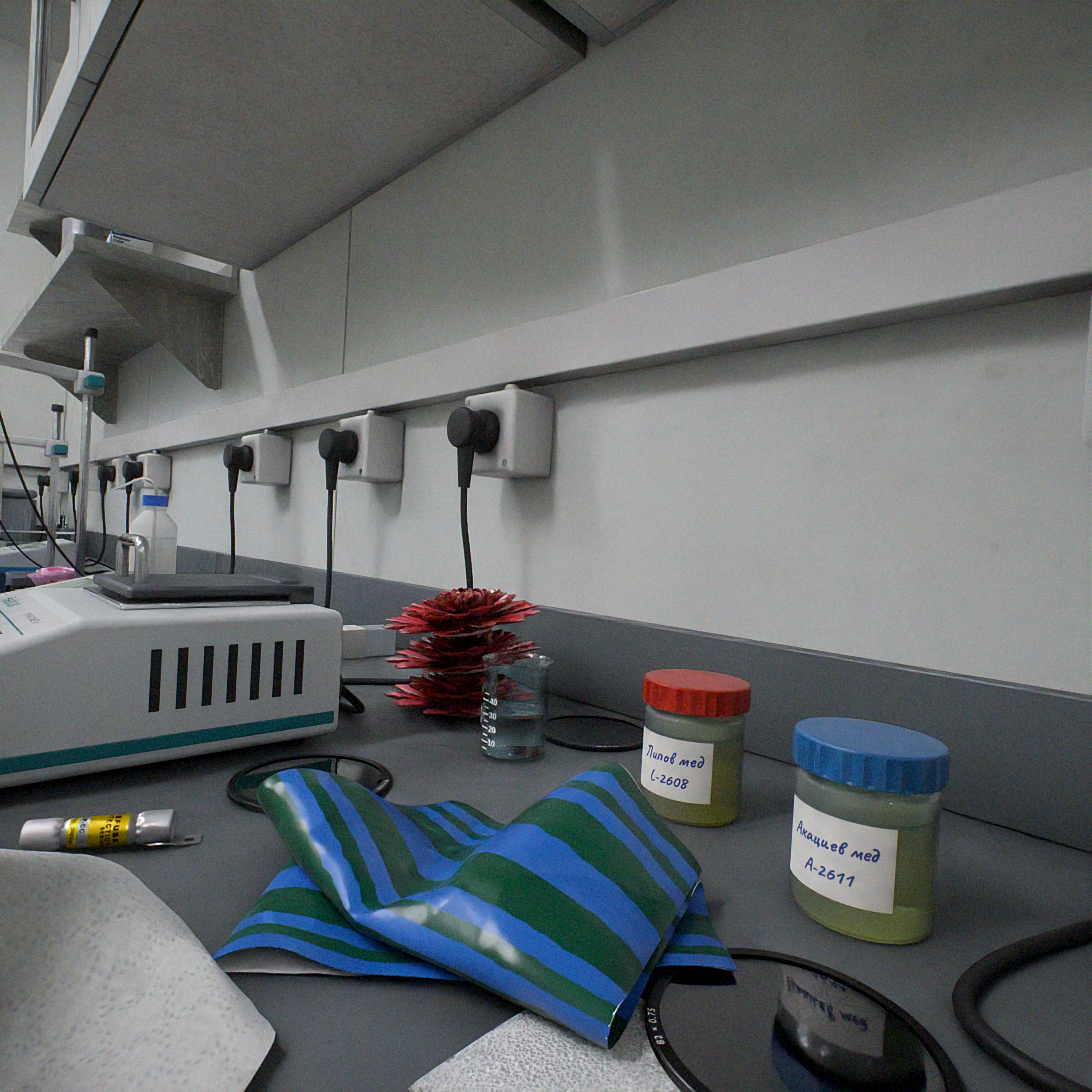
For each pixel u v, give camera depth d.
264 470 1.022
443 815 0.326
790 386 0.468
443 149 0.781
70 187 0.923
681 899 0.241
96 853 0.279
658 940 0.219
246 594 0.429
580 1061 0.180
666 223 0.549
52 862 0.199
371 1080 0.173
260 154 0.813
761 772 0.427
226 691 0.387
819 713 0.431
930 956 0.240
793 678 0.444
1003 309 0.379
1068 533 0.355
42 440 1.194
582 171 0.619
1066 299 0.359
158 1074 0.167
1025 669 0.367
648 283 0.560
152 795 0.340
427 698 0.535
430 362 0.733
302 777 0.280
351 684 0.597
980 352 0.387
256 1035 0.179
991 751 0.364
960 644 0.389
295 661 0.414
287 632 0.409
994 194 0.358
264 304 1.152
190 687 0.374
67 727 0.336
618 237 0.585
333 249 0.974
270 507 1.107
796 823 0.270
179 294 1.248
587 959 0.195
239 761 0.394
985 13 0.390
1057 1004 0.218
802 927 0.254
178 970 0.194
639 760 0.437
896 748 0.254
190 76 0.676
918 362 0.410
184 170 0.861
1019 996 0.221
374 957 0.218
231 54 0.640
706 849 0.315
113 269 1.148
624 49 0.587
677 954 0.222
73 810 0.318
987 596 0.380
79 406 2.295
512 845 0.232
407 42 0.611
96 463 1.960
